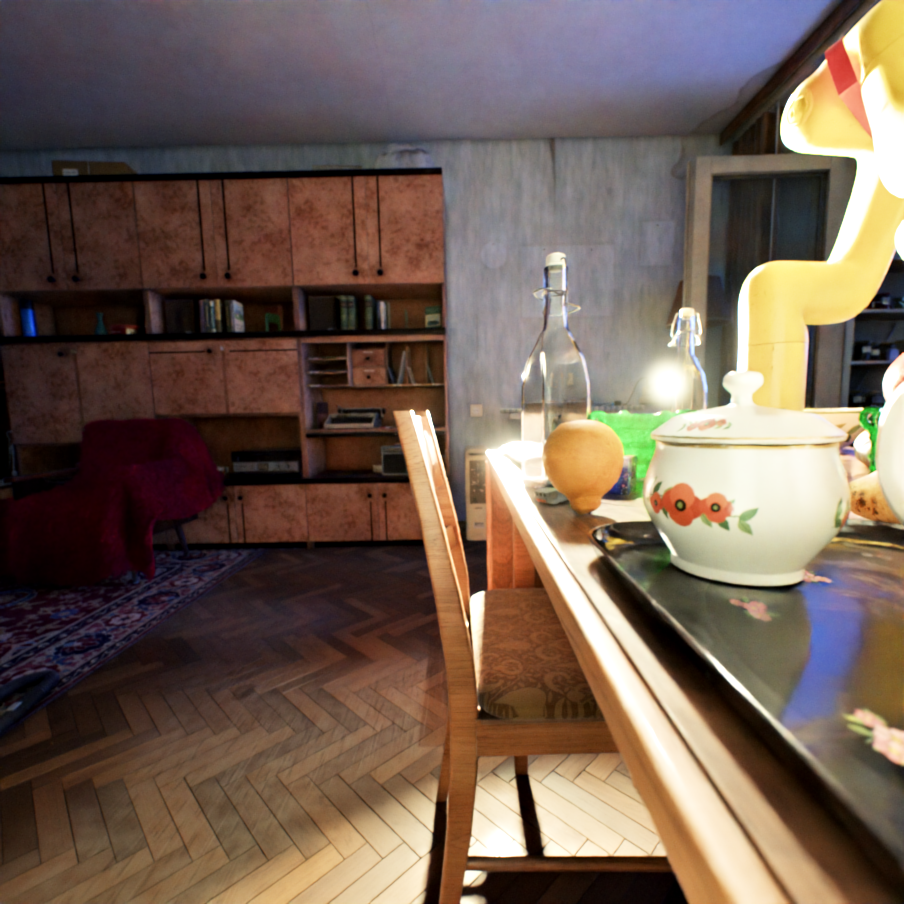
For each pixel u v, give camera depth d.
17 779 1.139
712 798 0.115
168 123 2.898
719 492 0.228
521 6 2.108
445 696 1.438
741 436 0.223
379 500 2.989
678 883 0.859
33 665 1.655
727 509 0.225
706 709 0.148
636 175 3.153
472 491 2.845
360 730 1.291
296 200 2.777
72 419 2.934
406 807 1.036
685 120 2.969
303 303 2.950
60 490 2.576
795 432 0.219
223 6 2.079
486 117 2.900
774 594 0.230
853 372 3.302
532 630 0.820
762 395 0.641
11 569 2.336
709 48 2.377
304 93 2.651
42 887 0.874
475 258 3.219
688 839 0.109
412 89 2.636
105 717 1.369
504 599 0.955
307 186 2.768
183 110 2.778
